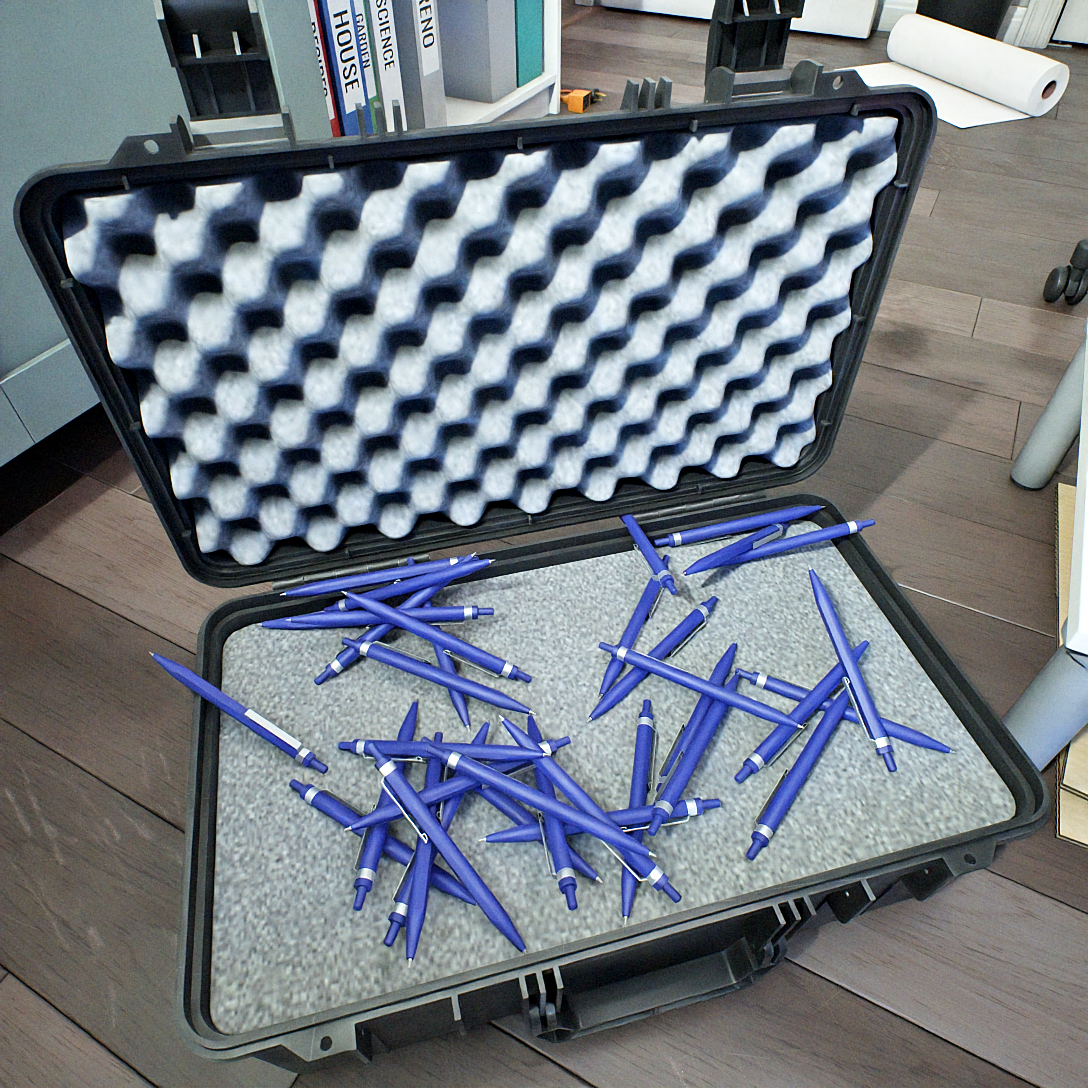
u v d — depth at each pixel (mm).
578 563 609
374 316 462
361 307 464
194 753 473
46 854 582
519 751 449
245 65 376
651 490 617
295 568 573
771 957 451
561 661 545
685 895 434
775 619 569
